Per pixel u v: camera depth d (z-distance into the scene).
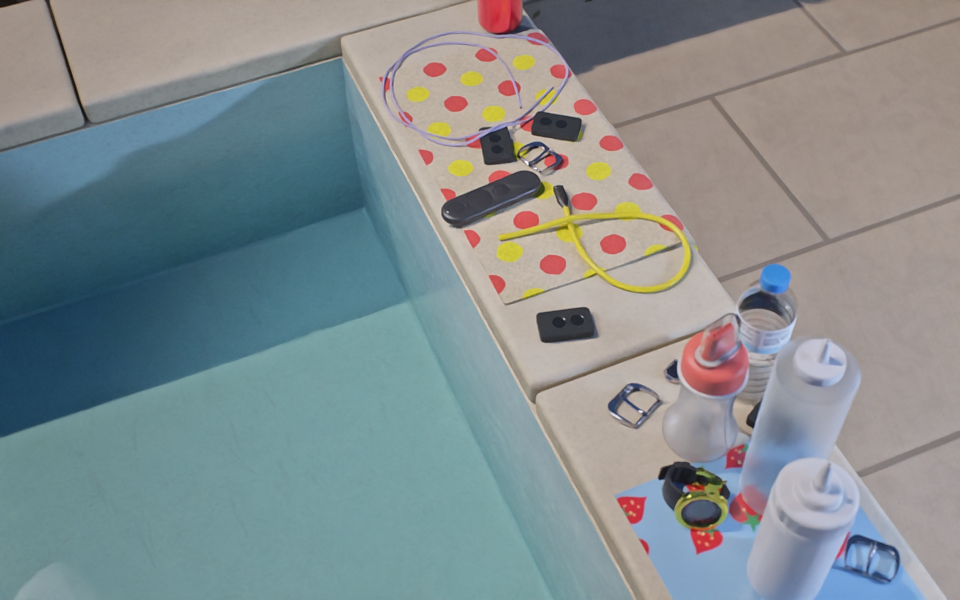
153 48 1.547
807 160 2.124
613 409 1.177
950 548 1.646
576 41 2.342
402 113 1.450
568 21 2.381
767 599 1.047
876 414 1.786
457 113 1.453
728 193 2.078
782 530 0.954
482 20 1.536
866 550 1.083
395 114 1.459
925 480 1.713
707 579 1.068
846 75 2.264
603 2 2.417
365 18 1.578
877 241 2.001
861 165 2.114
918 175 2.096
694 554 1.083
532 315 1.260
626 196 1.358
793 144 2.150
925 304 1.915
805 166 2.114
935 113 2.194
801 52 2.309
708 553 1.084
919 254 1.981
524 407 1.260
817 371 0.942
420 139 1.425
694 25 2.365
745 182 2.094
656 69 2.285
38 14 1.595
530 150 1.411
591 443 1.160
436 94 1.475
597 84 2.261
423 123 1.443
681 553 1.084
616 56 2.311
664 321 1.252
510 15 1.521
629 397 1.193
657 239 1.315
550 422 1.181
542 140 1.421
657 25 2.367
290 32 1.563
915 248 1.990
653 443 1.159
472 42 1.543
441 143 1.417
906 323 1.892
